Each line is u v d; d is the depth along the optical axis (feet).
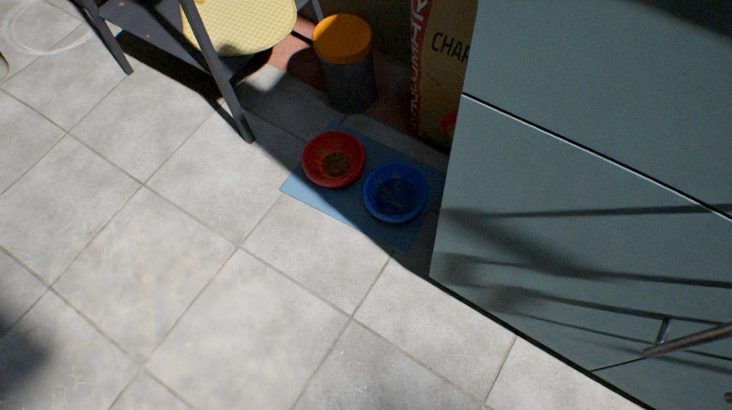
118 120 3.660
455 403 2.677
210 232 3.201
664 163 0.965
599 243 1.369
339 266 3.066
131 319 2.933
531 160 1.217
